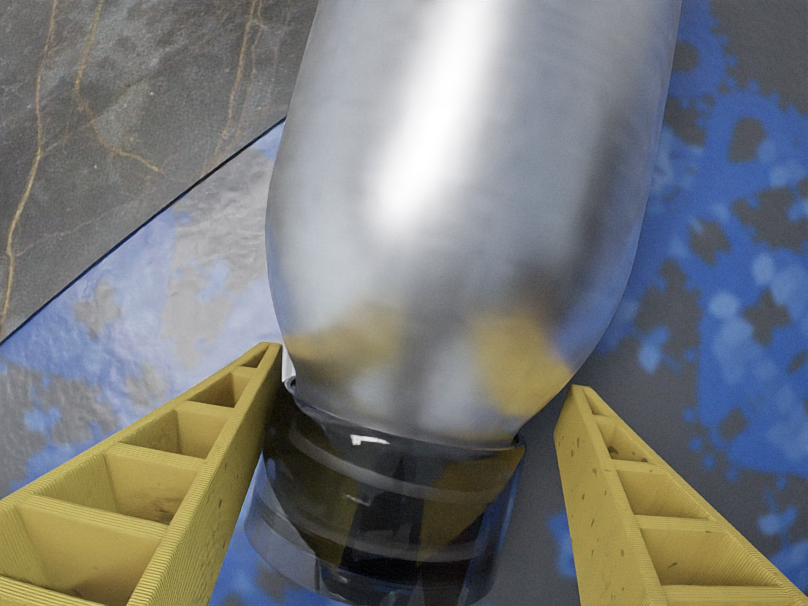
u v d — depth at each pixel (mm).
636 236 88
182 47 148
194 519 64
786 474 127
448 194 72
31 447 136
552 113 73
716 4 145
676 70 143
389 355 79
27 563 63
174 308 139
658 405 131
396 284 75
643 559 65
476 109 72
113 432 135
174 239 142
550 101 73
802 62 142
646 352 133
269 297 138
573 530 89
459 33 72
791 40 143
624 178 80
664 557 74
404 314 76
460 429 86
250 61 146
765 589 61
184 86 146
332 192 78
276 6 148
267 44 147
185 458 73
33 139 146
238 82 146
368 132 76
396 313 77
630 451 90
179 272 140
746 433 129
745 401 130
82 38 150
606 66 75
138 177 143
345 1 82
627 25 76
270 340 137
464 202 72
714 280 134
